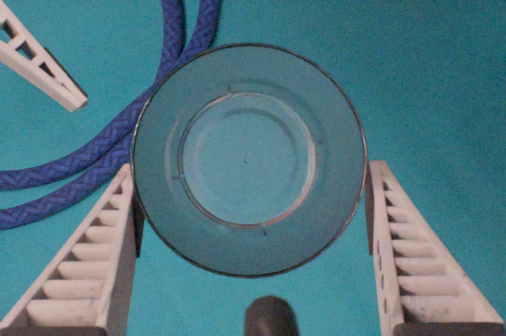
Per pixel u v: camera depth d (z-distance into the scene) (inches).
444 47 32.32
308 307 30.80
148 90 31.92
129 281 13.15
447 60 32.21
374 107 32.07
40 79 16.13
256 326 6.81
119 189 13.74
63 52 33.50
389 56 32.42
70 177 32.47
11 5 34.07
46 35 33.70
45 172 32.08
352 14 32.87
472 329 11.27
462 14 32.52
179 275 31.40
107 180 32.33
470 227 30.91
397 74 32.26
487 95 31.82
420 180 31.39
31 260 31.95
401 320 11.40
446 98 31.92
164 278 31.42
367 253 31.02
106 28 33.56
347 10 32.92
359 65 32.44
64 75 16.18
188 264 31.46
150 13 33.53
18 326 11.66
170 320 31.10
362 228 31.21
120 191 13.78
